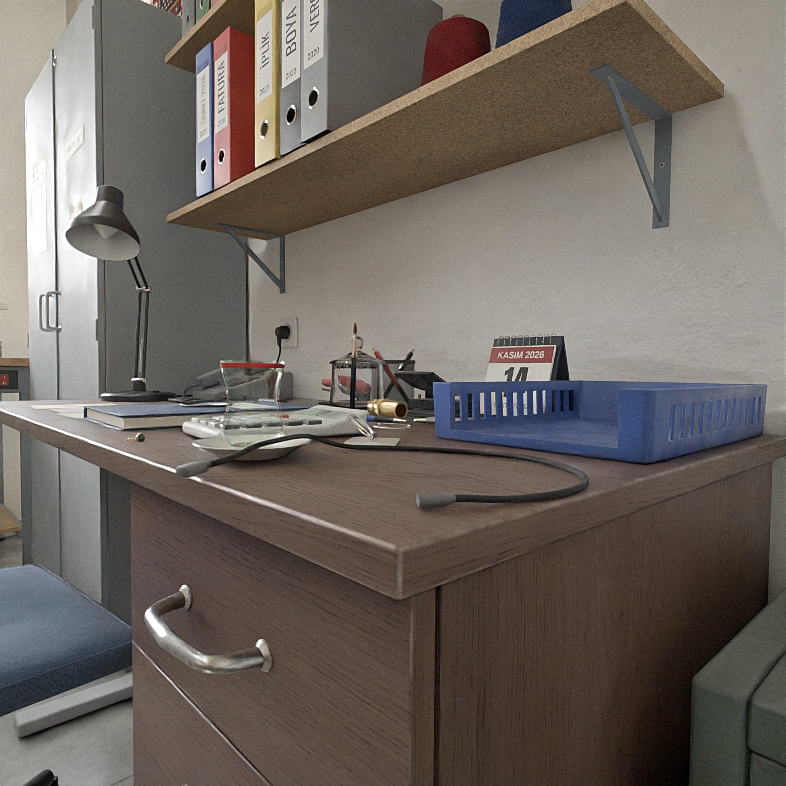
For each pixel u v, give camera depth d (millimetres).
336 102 929
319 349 1473
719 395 582
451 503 325
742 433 646
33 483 2074
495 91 754
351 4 944
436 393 651
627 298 872
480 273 1081
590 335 919
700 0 788
